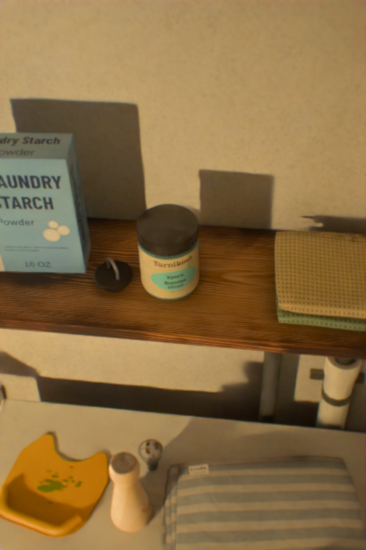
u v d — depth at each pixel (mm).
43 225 944
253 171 984
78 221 946
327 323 918
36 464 1232
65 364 1356
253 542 1099
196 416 1424
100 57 890
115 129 963
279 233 1002
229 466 1183
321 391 1249
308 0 807
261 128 933
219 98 910
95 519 1169
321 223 1034
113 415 1297
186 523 1123
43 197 910
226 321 940
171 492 1174
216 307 956
